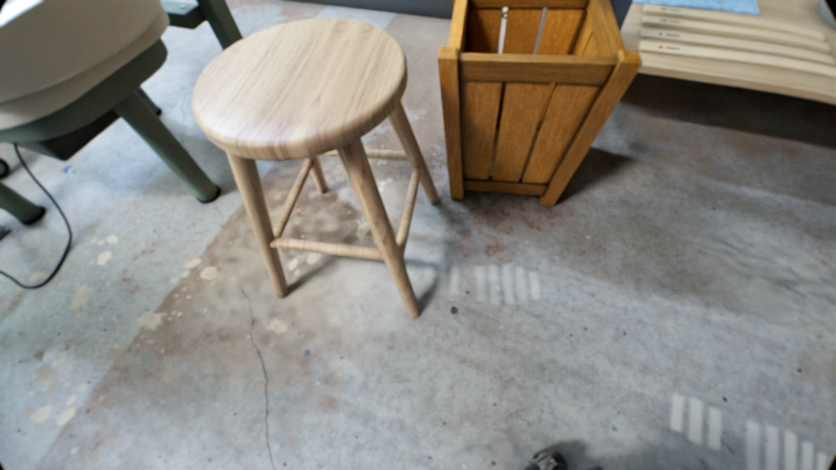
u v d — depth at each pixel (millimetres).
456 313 721
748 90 1033
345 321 728
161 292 796
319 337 713
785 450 553
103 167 1049
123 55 609
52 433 645
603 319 691
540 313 708
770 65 716
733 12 841
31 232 926
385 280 773
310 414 634
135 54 626
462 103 635
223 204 931
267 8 1563
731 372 622
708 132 950
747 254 745
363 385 656
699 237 776
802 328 654
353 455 594
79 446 630
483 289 745
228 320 747
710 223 793
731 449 560
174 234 887
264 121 398
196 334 734
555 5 694
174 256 849
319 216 885
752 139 925
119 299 794
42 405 675
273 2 1593
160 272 826
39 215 945
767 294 695
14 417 664
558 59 536
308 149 384
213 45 1413
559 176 748
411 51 1277
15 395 688
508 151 726
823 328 650
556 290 732
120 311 777
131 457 615
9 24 422
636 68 511
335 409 636
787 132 930
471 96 618
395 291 757
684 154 913
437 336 697
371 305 743
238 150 391
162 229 899
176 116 1164
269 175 978
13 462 618
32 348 742
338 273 791
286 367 684
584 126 620
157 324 752
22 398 684
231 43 913
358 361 681
